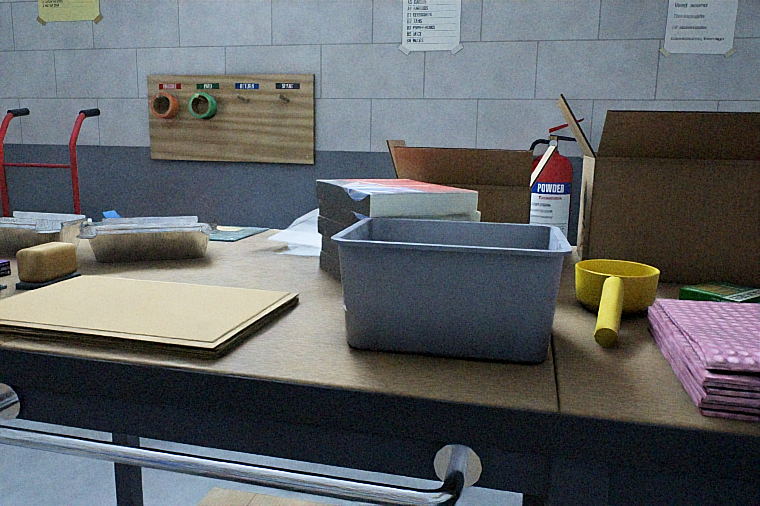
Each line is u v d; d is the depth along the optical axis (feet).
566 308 2.347
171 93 8.075
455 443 1.523
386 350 1.819
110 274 2.770
